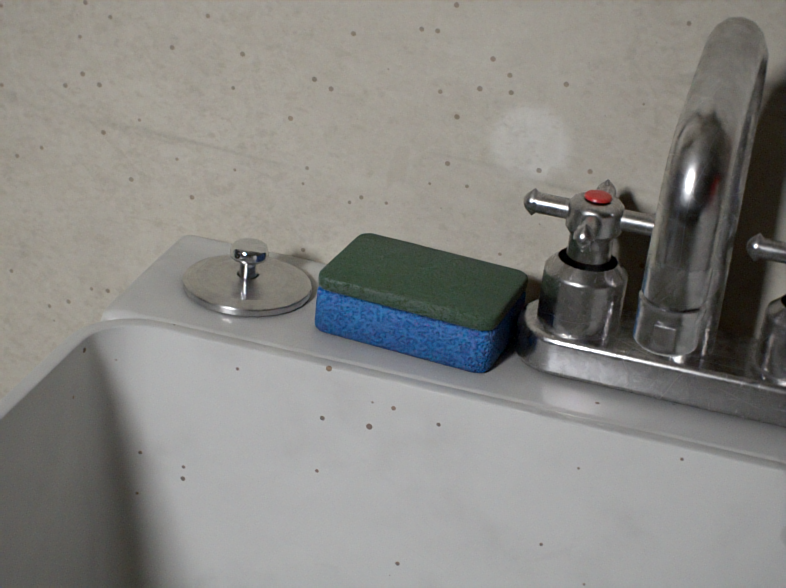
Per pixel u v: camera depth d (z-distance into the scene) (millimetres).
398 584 867
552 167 890
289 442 854
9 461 775
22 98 961
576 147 882
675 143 603
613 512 819
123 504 889
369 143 913
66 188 977
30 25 940
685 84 852
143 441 877
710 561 815
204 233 964
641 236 892
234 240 960
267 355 840
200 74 924
